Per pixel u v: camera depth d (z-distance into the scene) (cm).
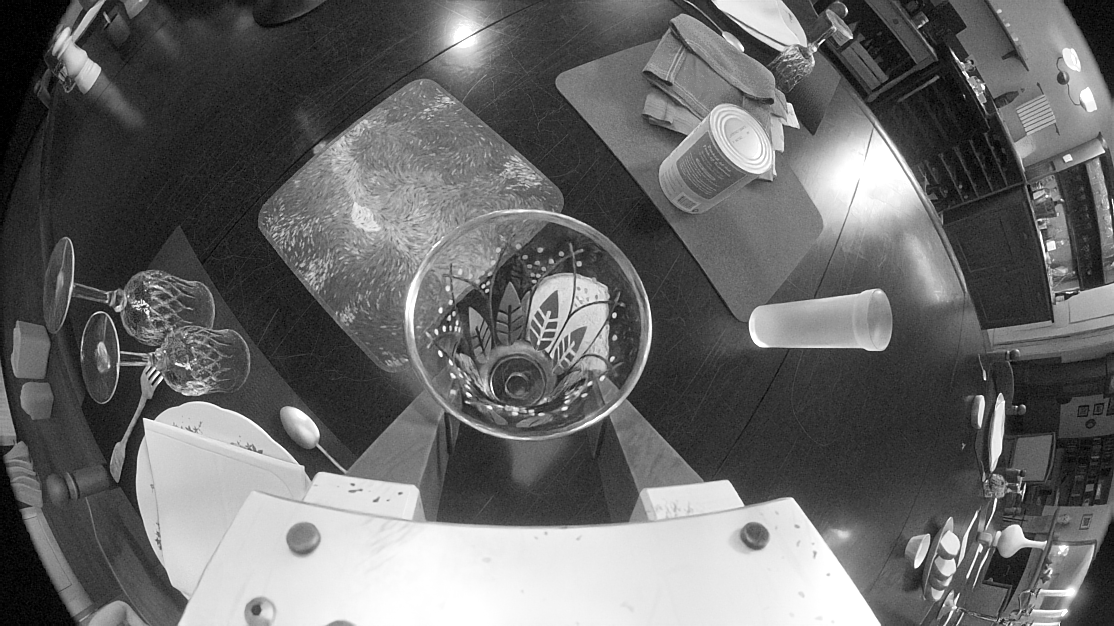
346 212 28.4
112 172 20.0
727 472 34.1
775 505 6.2
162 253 22.3
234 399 23.4
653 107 36.5
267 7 26.7
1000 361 60.8
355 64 30.2
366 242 28.6
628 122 36.7
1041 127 76.1
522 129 33.7
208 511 19.6
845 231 44.6
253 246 25.7
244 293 25.1
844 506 38.3
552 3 37.5
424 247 29.8
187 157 24.1
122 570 11.5
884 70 159.5
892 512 41.6
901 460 43.2
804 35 48.7
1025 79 70.0
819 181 44.6
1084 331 97.6
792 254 40.2
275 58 27.8
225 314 24.1
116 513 15.6
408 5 32.7
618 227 34.7
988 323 179.9
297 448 24.5
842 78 54.1
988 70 95.2
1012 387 62.3
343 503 6.1
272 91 27.5
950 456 49.7
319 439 25.2
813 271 41.2
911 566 43.1
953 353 53.0
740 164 26.9
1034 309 129.8
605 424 11.7
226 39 26.0
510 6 35.9
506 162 32.7
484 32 34.5
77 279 17.2
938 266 54.6
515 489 28.9
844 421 39.7
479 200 31.6
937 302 52.4
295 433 24.0
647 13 41.3
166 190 23.0
